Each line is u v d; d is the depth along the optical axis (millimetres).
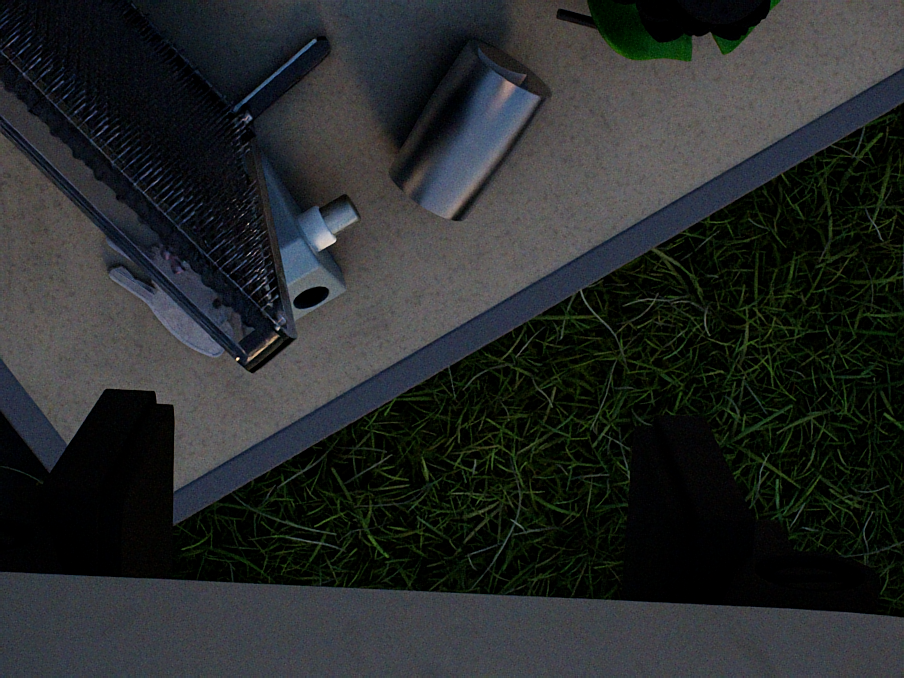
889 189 1471
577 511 1555
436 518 1523
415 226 647
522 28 624
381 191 640
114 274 635
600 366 1506
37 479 1448
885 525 1613
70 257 633
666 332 1506
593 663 125
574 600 144
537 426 1518
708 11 549
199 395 661
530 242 656
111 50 546
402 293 656
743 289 1481
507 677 120
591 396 1519
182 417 663
